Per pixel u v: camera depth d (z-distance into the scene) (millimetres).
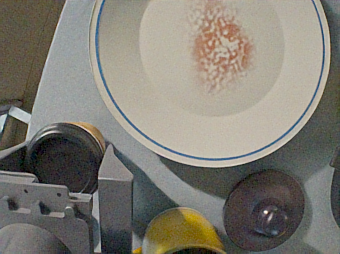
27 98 1205
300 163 365
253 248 366
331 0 341
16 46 1171
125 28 316
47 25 1172
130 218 190
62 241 167
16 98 1200
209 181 358
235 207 356
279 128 336
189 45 329
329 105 359
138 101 324
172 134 330
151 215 357
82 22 322
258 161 360
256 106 344
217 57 334
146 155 347
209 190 359
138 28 321
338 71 354
